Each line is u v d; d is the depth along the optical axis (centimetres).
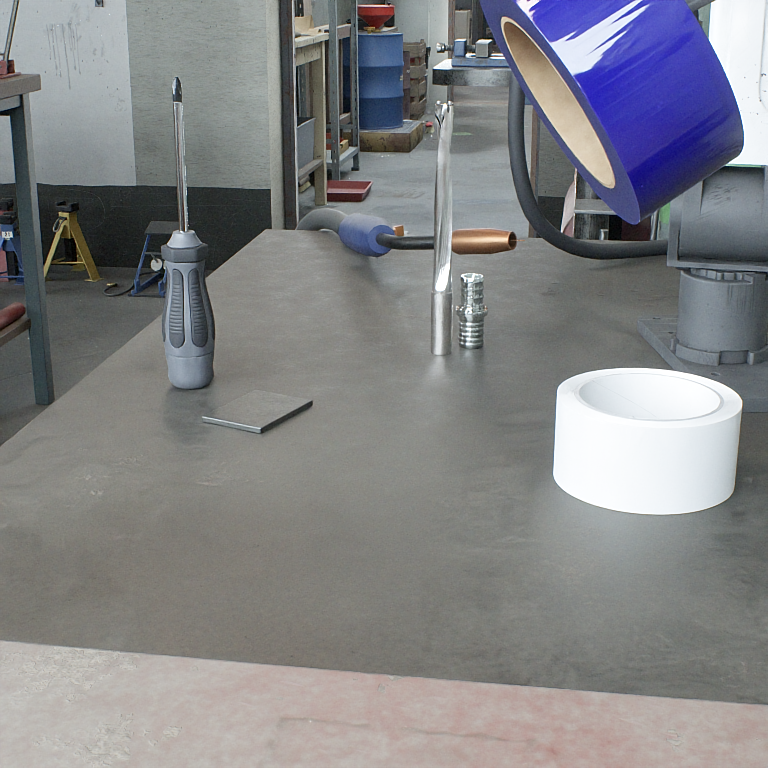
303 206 607.0
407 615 56.5
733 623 55.7
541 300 108.2
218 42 455.4
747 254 84.2
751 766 34.8
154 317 420.3
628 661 52.7
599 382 72.8
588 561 61.5
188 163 471.4
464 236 103.3
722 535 64.2
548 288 111.6
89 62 465.2
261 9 449.3
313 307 106.1
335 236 133.1
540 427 79.0
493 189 651.1
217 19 452.9
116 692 38.5
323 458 74.2
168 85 463.3
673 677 51.5
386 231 114.4
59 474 71.9
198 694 38.4
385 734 36.4
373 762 35.1
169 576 60.0
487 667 52.3
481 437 77.4
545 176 452.0
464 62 242.7
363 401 83.7
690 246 84.5
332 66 633.8
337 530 64.9
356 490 69.7
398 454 74.8
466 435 77.7
